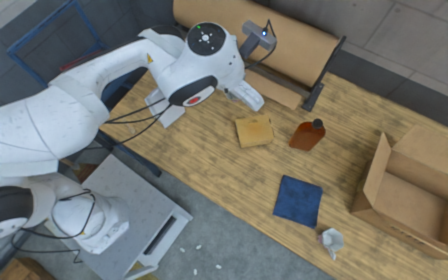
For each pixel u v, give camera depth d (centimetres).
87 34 141.0
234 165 96.0
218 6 90.2
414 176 88.7
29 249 160.7
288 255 161.3
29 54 118.8
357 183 93.9
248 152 98.2
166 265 158.1
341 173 95.3
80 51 142.5
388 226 80.7
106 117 46.2
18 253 159.7
